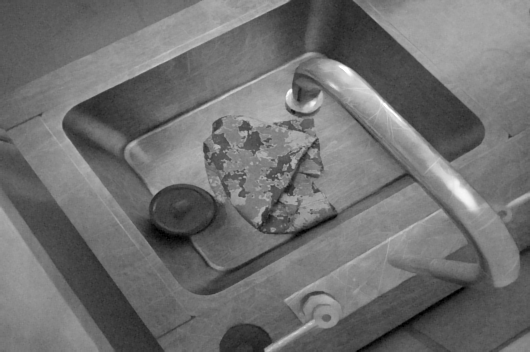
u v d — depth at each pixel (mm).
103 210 469
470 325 362
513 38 518
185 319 437
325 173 657
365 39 577
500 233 196
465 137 532
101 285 541
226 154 626
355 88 212
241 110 688
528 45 515
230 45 564
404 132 205
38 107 503
